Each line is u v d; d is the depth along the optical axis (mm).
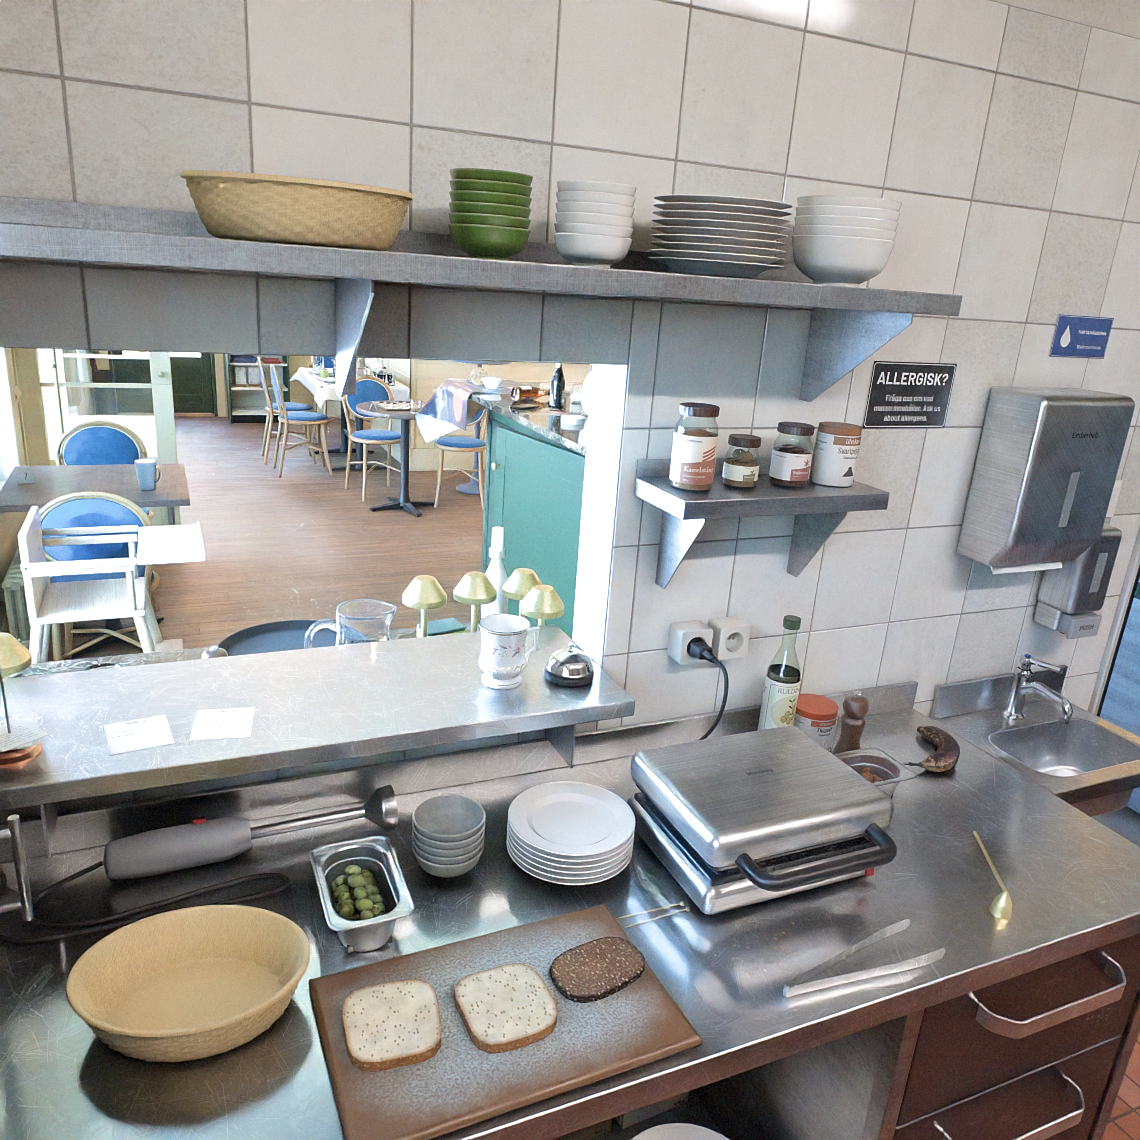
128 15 1018
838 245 1276
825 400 1587
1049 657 2084
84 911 1170
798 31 1347
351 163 1159
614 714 1451
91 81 1025
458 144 1204
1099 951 1354
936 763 1653
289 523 6037
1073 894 1348
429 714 1363
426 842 1244
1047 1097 1438
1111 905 1329
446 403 4446
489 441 4451
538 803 1371
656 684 1638
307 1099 933
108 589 3108
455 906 1228
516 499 3700
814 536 1594
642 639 1592
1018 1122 1426
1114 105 1638
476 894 1255
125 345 1122
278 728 1292
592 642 1606
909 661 1894
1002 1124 1406
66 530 3107
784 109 1378
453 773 1502
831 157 1437
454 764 1497
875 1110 1264
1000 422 1713
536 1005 1037
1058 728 2013
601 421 1511
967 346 1679
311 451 7757
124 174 1065
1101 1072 1488
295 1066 970
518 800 1364
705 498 1368
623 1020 1042
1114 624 2137
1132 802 3268
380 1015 1008
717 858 1193
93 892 1205
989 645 1983
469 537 6018
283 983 1064
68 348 1099
